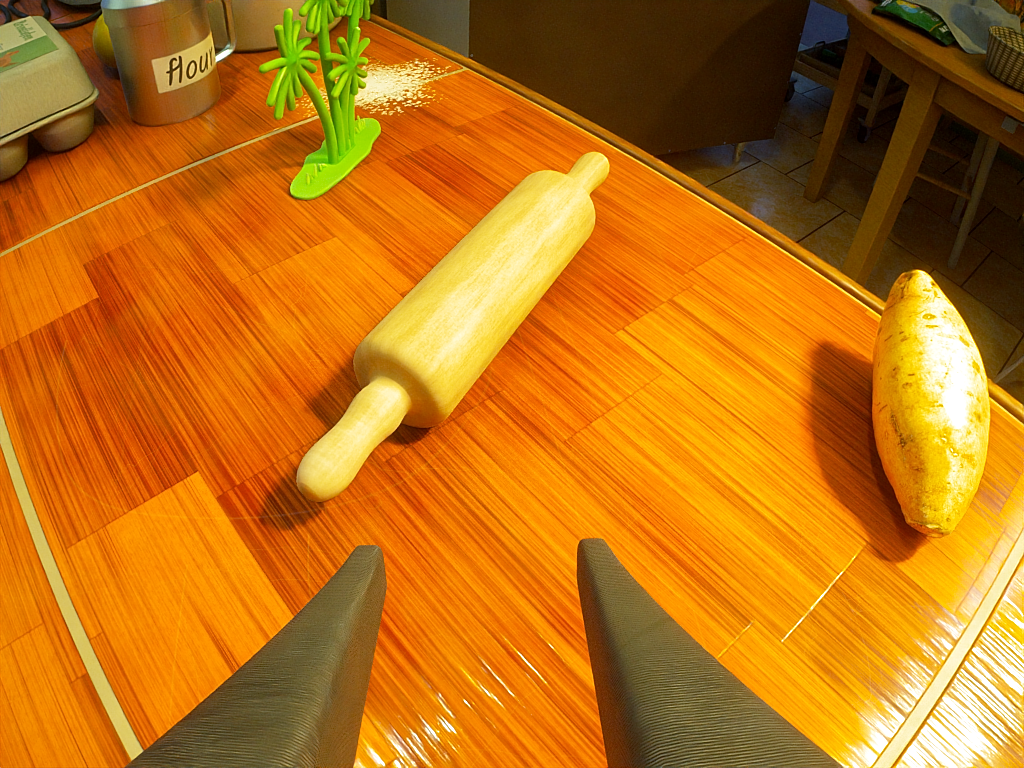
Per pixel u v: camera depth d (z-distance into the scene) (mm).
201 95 432
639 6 1561
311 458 227
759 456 272
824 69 2330
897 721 202
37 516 238
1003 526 252
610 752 65
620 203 381
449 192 380
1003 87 1039
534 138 424
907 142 1271
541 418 280
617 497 257
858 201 2083
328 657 68
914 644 220
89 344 296
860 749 197
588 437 275
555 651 218
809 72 2330
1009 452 278
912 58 1189
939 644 220
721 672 63
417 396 251
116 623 214
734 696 59
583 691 210
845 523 253
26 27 406
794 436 279
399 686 208
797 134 2351
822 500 259
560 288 331
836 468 270
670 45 1678
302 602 225
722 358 306
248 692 61
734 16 1676
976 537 249
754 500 259
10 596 215
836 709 206
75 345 296
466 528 246
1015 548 247
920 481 234
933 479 231
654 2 1566
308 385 286
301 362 294
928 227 2027
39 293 319
